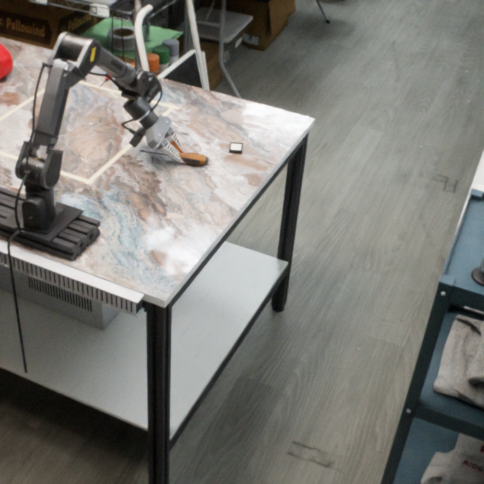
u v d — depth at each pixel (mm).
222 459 2274
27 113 2309
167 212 1946
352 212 3330
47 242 1770
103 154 2147
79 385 2159
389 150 3772
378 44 4820
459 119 4082
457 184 3563
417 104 4189
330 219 3279
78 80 1727
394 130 3937
